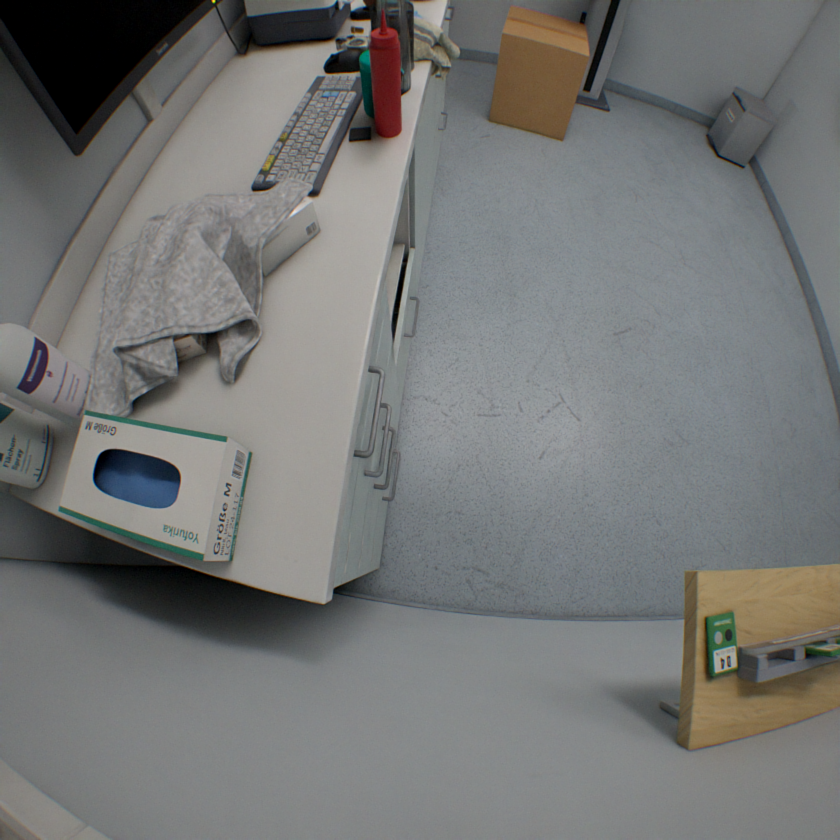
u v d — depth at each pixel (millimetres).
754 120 1785
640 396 1449
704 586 304
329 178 572
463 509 1284
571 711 376
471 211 1745
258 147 605
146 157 578
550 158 1930
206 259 450
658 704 376
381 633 699
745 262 1773
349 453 433
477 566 1222
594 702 402
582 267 1658
